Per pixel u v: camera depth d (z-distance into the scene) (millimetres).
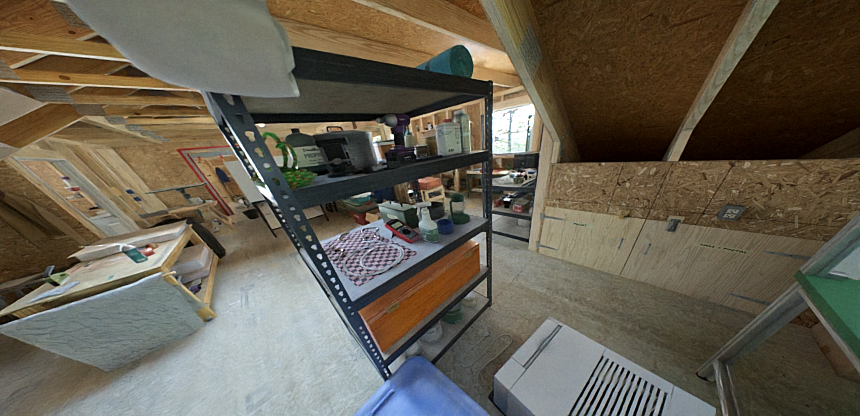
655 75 1002
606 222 1529
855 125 1032
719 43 803
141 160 4227
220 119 657
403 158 772
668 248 1349
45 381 1351
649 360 1051
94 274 1412
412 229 1012
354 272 786
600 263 1697
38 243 2109
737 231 1114
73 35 1388
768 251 1072
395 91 728
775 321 714
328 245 1052
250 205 6467
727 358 855
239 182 2905
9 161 1973
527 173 2673
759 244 1082
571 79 1142
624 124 1433
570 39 918
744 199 1058
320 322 1553
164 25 204
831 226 927
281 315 1673
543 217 1853
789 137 1211
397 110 1107
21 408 1200
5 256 2053
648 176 1268
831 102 940
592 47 932
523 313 1414
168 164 4480
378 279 727
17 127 1908
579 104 1331
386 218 1218
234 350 1406
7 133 1885
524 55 875
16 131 1909
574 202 1633
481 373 1087
